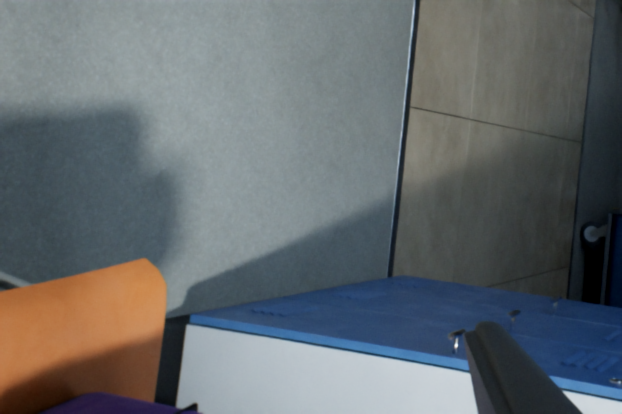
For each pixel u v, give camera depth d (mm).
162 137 1828
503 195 3655
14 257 1546
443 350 1662
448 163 3122
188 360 1780
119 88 1716
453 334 1617
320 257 2410
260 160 2128
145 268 1138
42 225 1589
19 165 1537
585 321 2145
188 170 1906
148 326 1141
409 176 2853
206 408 1762
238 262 2089
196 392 1771
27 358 999
